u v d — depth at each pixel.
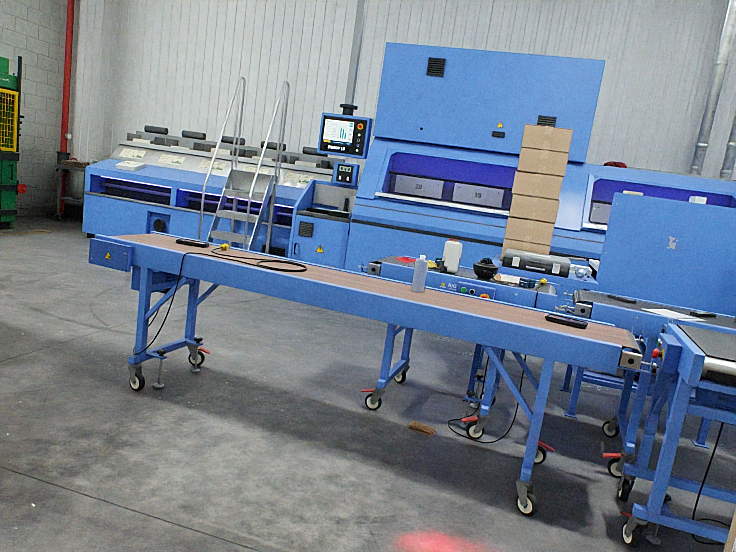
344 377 3.790
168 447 2.576
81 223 8.866
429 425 3.222
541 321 2.561
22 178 8.619
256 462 2.557
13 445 2.411
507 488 2.647
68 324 4.052
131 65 8.808
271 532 2.085
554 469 2.906
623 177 5.333
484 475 2.739
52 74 8.802
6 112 7.260
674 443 2.185
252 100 8.354
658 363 2.315
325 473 2.548
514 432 3.295
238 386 3.384
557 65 5.375
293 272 2.882
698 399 2.293
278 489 2.369
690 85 6.857
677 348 2.217
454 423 3.300
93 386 3.097
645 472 2.600
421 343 4.877
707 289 3.373
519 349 2.413
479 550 2.156
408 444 2.949
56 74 8.874
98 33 8.901
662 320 2.782
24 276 5.193
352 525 2.197
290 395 3.362
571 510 2.536
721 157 6.858
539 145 3.696
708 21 6.716
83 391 3.019
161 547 1.924
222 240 7.068
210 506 2.187
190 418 2.888
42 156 8.899
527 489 2.466
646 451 2.588
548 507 2.533
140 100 8.855
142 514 2.082
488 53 5.524
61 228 8.126
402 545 2.120
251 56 8.283
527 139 3.712
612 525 2.462
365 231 5.716
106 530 1.968
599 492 2.735
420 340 4.967
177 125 8.730
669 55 6.875
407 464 2.737
